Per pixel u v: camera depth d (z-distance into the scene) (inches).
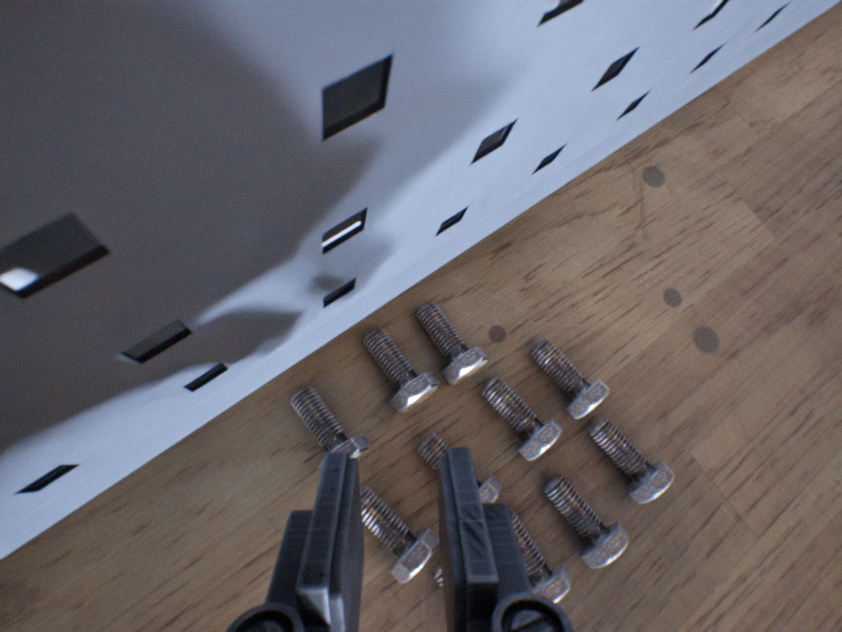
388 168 3.44
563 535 7.72
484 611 3.37
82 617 6.50
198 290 3.19
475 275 8.63
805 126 10.75
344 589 3.53
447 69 2.82
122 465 5.73
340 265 4.57
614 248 9.21
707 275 9.37
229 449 7.30
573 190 9.40
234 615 6.77
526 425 7.60
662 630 7.58
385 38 2.25
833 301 9.66
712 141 10.24
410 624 7.07
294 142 2.48
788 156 10.45
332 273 4.62
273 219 3.02
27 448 3.61
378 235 4.53
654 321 8.94
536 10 2.89
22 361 2.61
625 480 8.10
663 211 9.60
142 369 3.71
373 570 7.18
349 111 5.04
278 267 3.70
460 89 3.12
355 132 2.77
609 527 7.54
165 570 6.78
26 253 4.70
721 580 7.91
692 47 5.98
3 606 6.40
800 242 9.91
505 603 3.25
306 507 7.26
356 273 5.12
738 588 7.92
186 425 6.04
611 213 9.40
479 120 3.74
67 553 6.66
